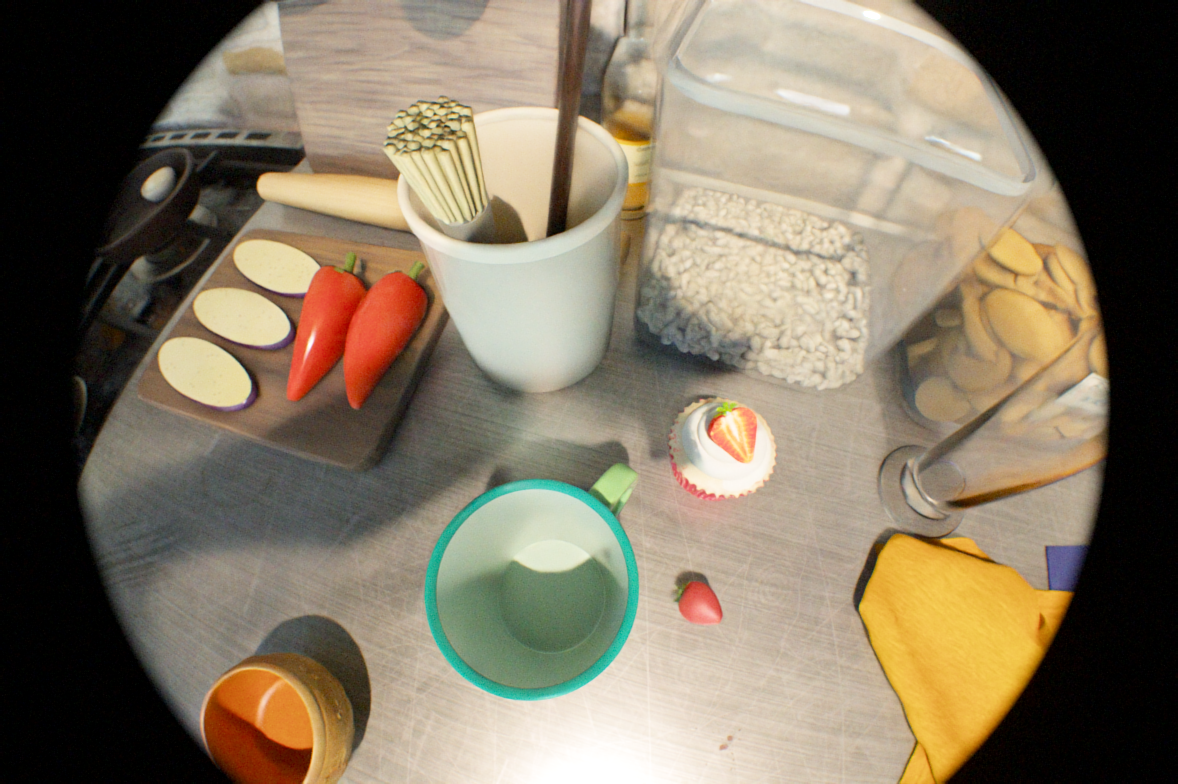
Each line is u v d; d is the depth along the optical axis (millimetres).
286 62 366
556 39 312
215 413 321
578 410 339
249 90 488
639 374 352
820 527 299
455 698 254
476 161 177
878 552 289
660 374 352
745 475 265
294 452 311
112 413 338
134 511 300
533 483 201
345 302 327
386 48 343
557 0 293
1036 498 303
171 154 449
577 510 216
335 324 321
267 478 315
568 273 236
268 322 350
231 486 311
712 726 247
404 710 251
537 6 298
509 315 254
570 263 231
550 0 294
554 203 289
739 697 254
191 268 465
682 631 271
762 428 274
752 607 277
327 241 399
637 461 321
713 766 237
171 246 463
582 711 252
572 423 334
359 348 300
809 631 270
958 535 294
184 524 298
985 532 294
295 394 317
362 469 311
